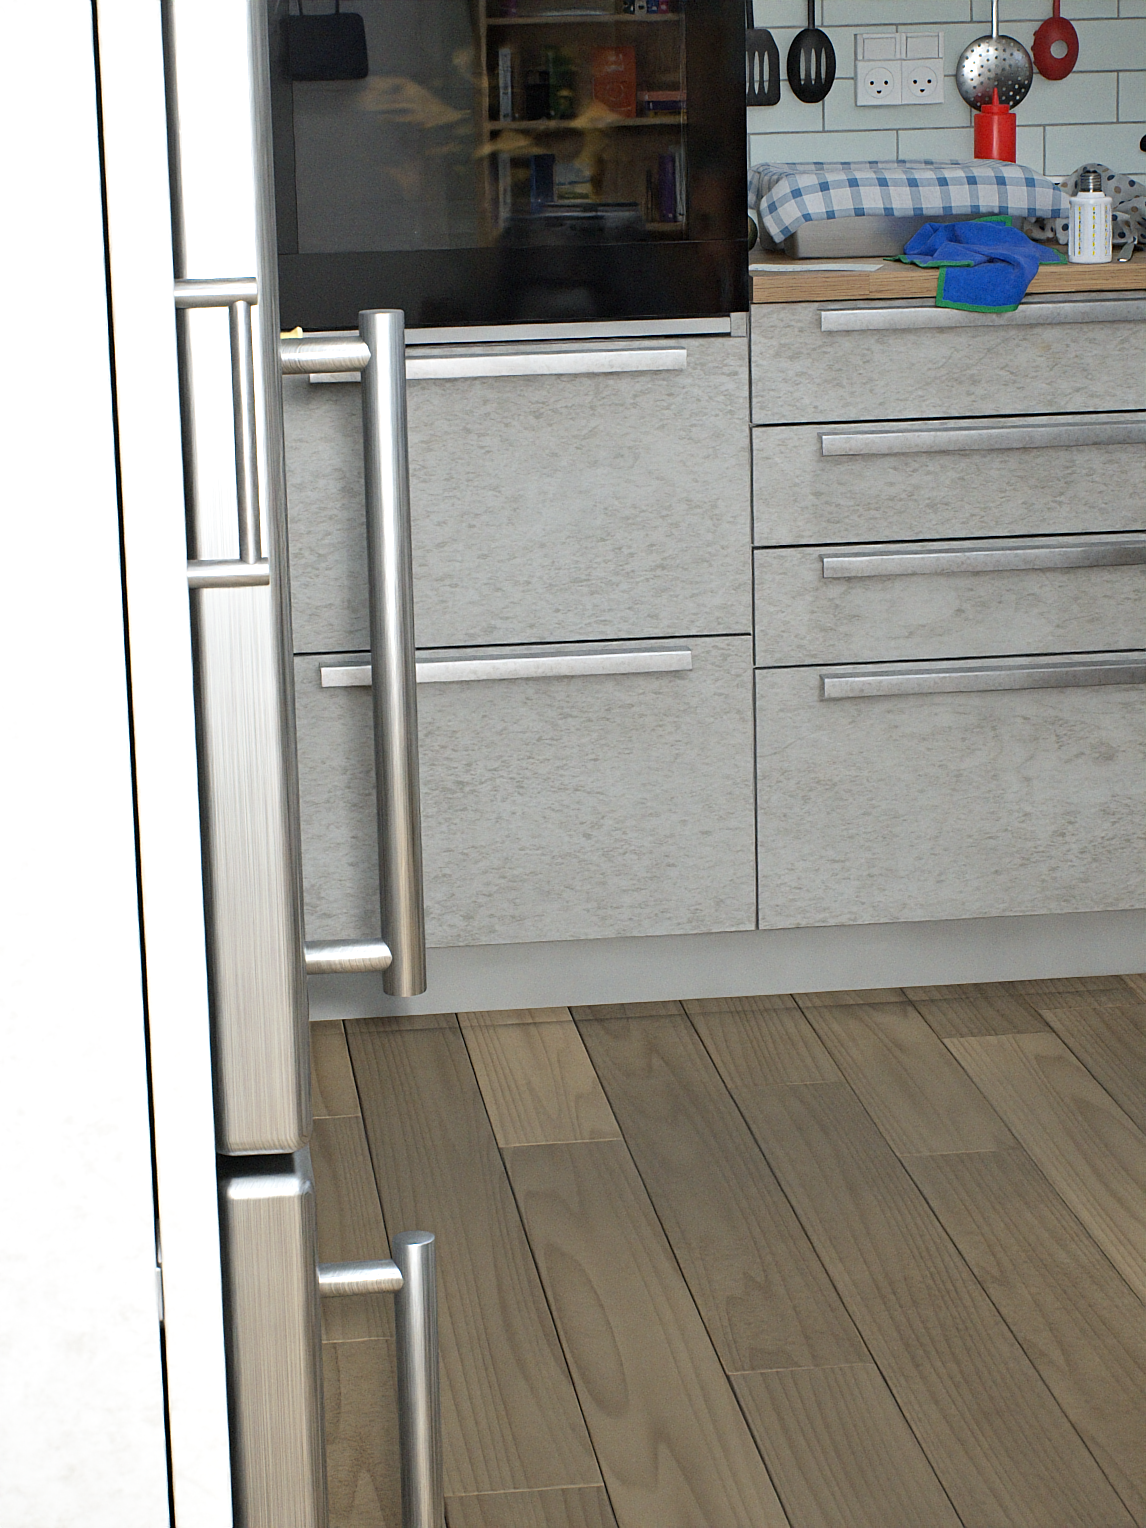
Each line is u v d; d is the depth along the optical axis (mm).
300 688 4205
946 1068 4118
